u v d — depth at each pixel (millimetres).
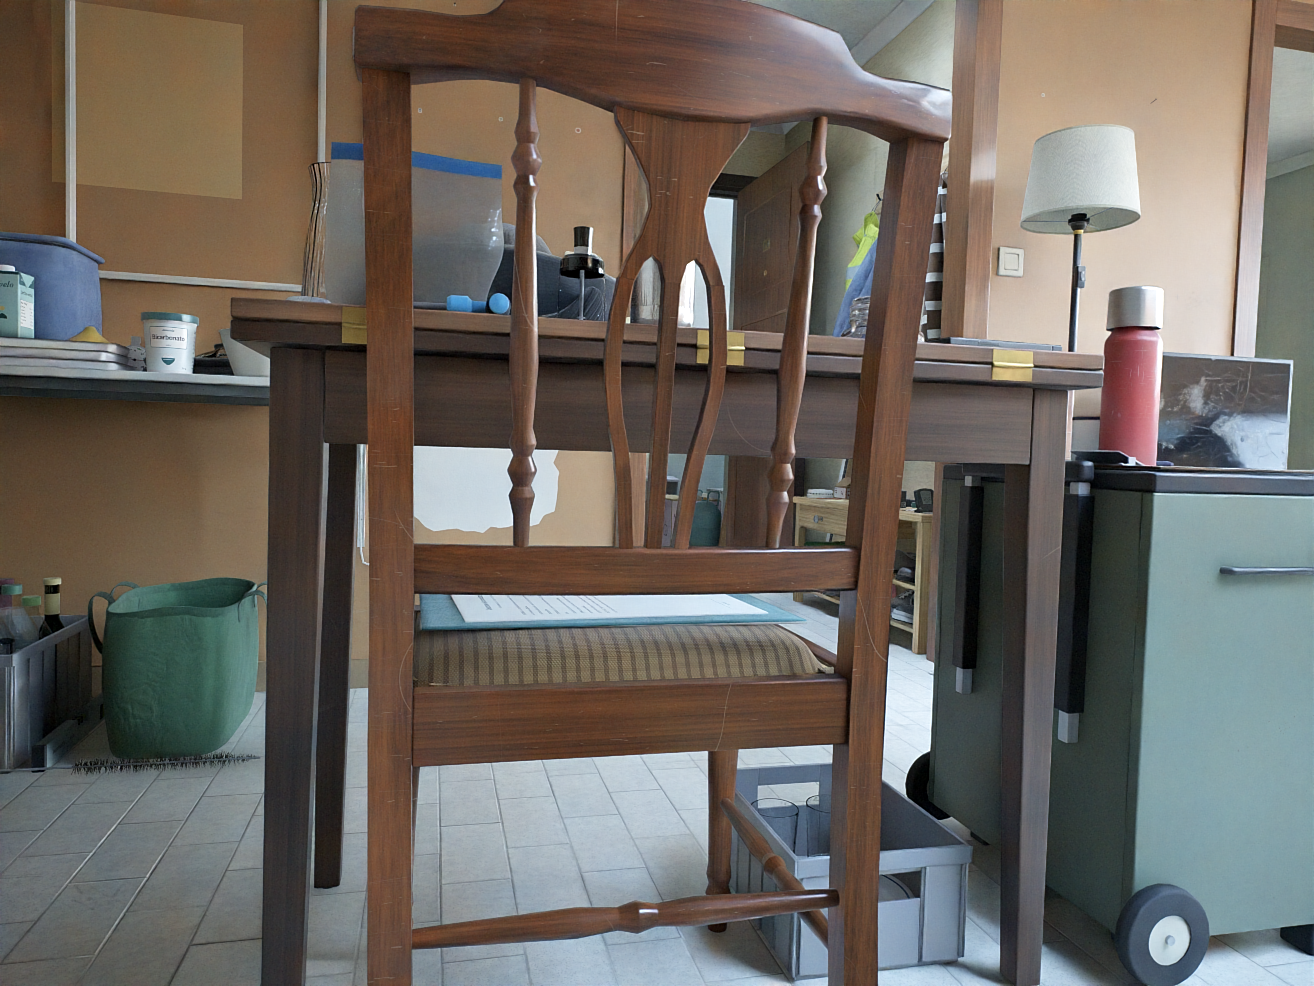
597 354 891
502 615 841
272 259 2205
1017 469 1059
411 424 670
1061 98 2714
